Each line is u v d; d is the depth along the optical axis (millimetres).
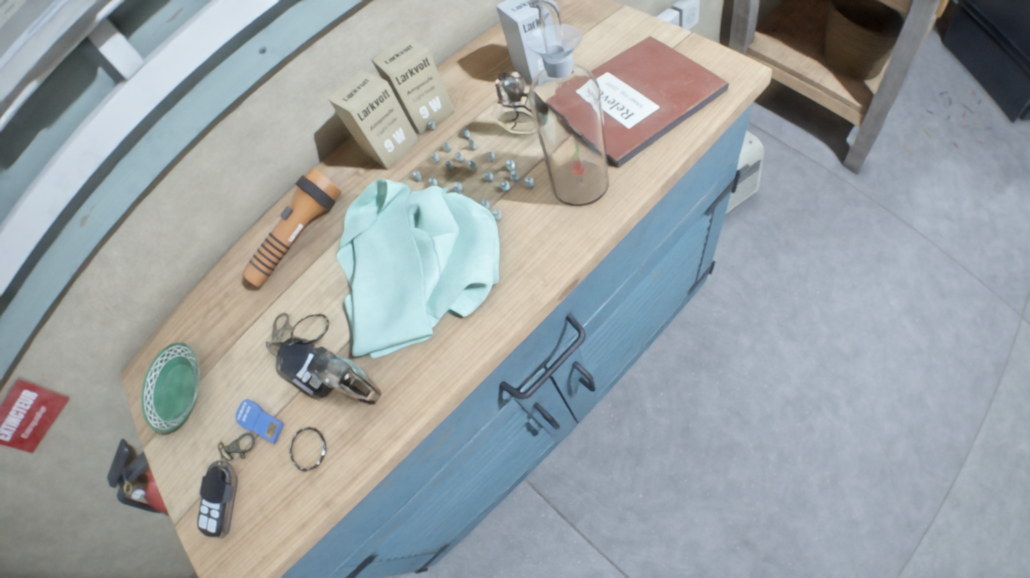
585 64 669
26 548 547
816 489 974
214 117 506
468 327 516
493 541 1075
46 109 334
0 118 269
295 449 489
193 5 403
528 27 579
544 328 585
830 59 1204
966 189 1210
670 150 570
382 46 646
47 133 348
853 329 1120
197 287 630
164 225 548
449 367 500
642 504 1051
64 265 437
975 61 1356
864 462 970
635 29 689
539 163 602
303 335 553
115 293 533
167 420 524
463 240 536
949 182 1235
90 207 434
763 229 1301
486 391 574
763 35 1332
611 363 987
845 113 1203
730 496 1016
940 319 1067
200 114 489
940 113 1356
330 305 564
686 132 579
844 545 896
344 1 538
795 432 1046
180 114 469
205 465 499
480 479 817
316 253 606
